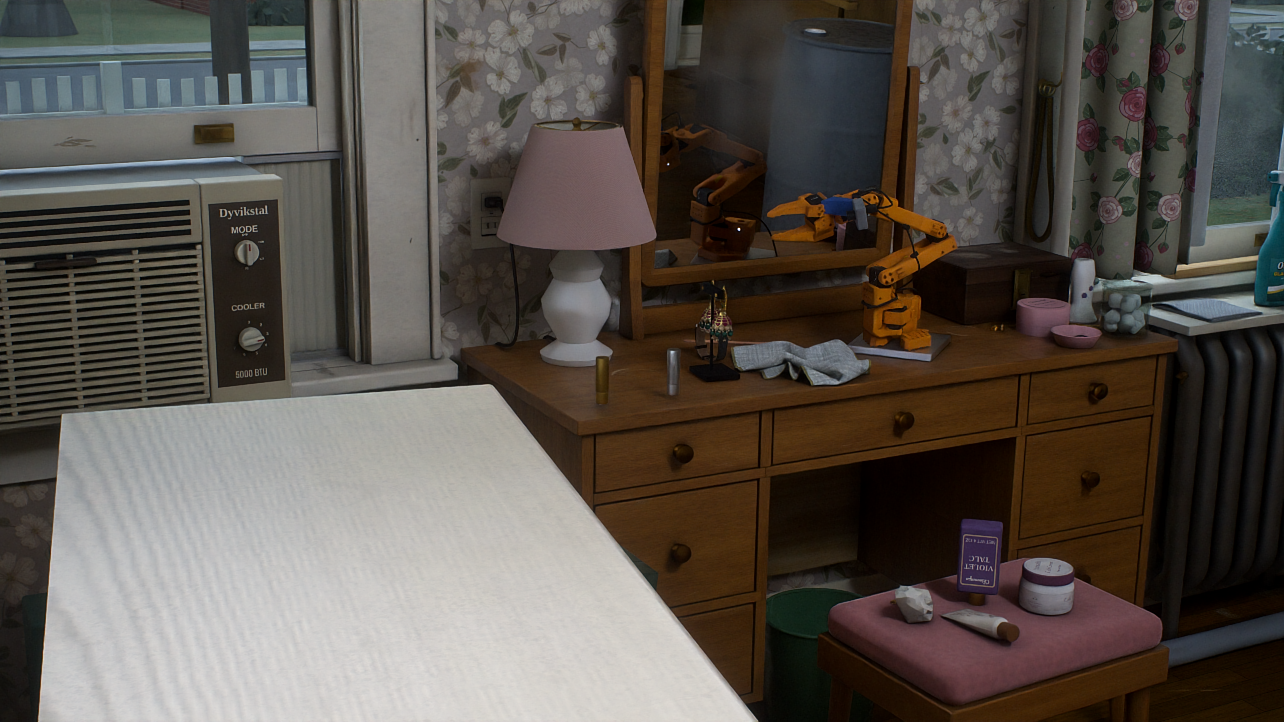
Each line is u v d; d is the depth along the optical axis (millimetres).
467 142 2741
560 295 2663
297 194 2697
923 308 3074
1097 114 3048
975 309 2974
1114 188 3029
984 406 2749
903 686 2378
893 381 2635
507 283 2832
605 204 2573
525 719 1304
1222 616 3617
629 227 2594
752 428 2551
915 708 2360
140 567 1588
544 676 1377
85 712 1305
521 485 1823
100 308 2412
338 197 2731
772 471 2585
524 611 1502
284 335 2520
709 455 2527
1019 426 2792
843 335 2892
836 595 3039
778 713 2926
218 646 1423
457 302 2799
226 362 2489
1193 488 3498
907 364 2716
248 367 2506
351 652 1416
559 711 1318
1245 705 3215
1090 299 2992
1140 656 2476
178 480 1824
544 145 2582
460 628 1465
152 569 1583
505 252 2818
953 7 3112
